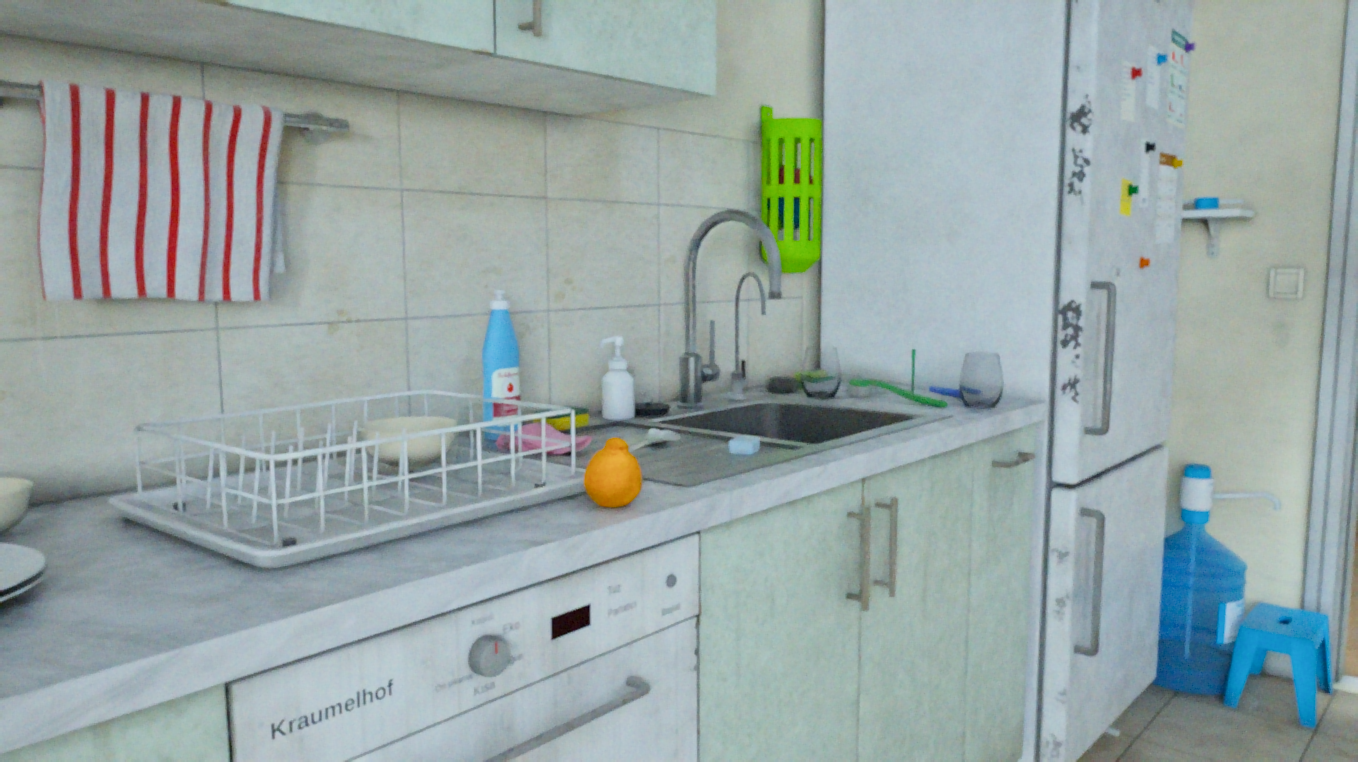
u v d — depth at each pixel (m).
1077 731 2.220
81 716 0.720
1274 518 2.885
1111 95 2.074
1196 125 2.919
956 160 2.193
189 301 1.344
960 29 2.159
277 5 1.065
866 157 2.333
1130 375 2.312
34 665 0.738
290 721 0.861
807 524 1.463
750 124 2.237
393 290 1.580
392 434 1.284
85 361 1.254
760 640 1.394
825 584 1.513
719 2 2.124
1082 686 2.223
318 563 0.984
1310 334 2.785
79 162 1.161
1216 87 2.877
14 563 0.908
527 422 1.810
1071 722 2.185
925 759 1.821
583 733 1.141
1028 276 2.115
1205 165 2.914
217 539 0.990
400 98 1.563
